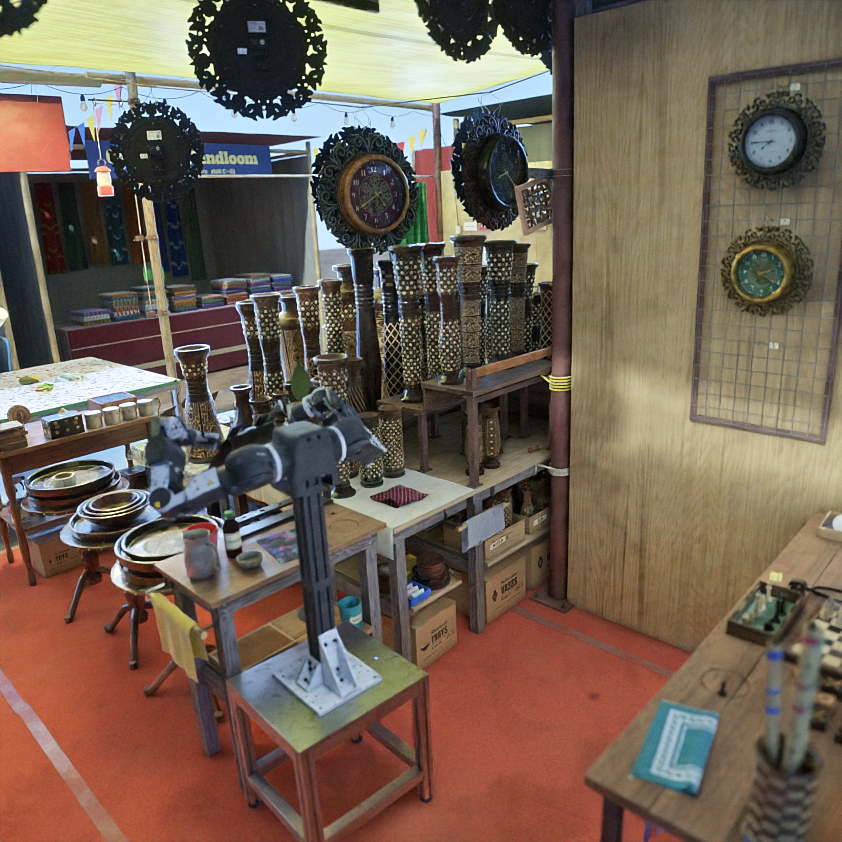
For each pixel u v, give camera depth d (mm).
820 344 2163
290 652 2123
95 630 3114
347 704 1881
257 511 2371
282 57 2395
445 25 2288
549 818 2033
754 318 2288
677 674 1514
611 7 2409
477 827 2016
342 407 2047
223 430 3942
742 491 2459
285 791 2179
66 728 2490
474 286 2738
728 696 1434
